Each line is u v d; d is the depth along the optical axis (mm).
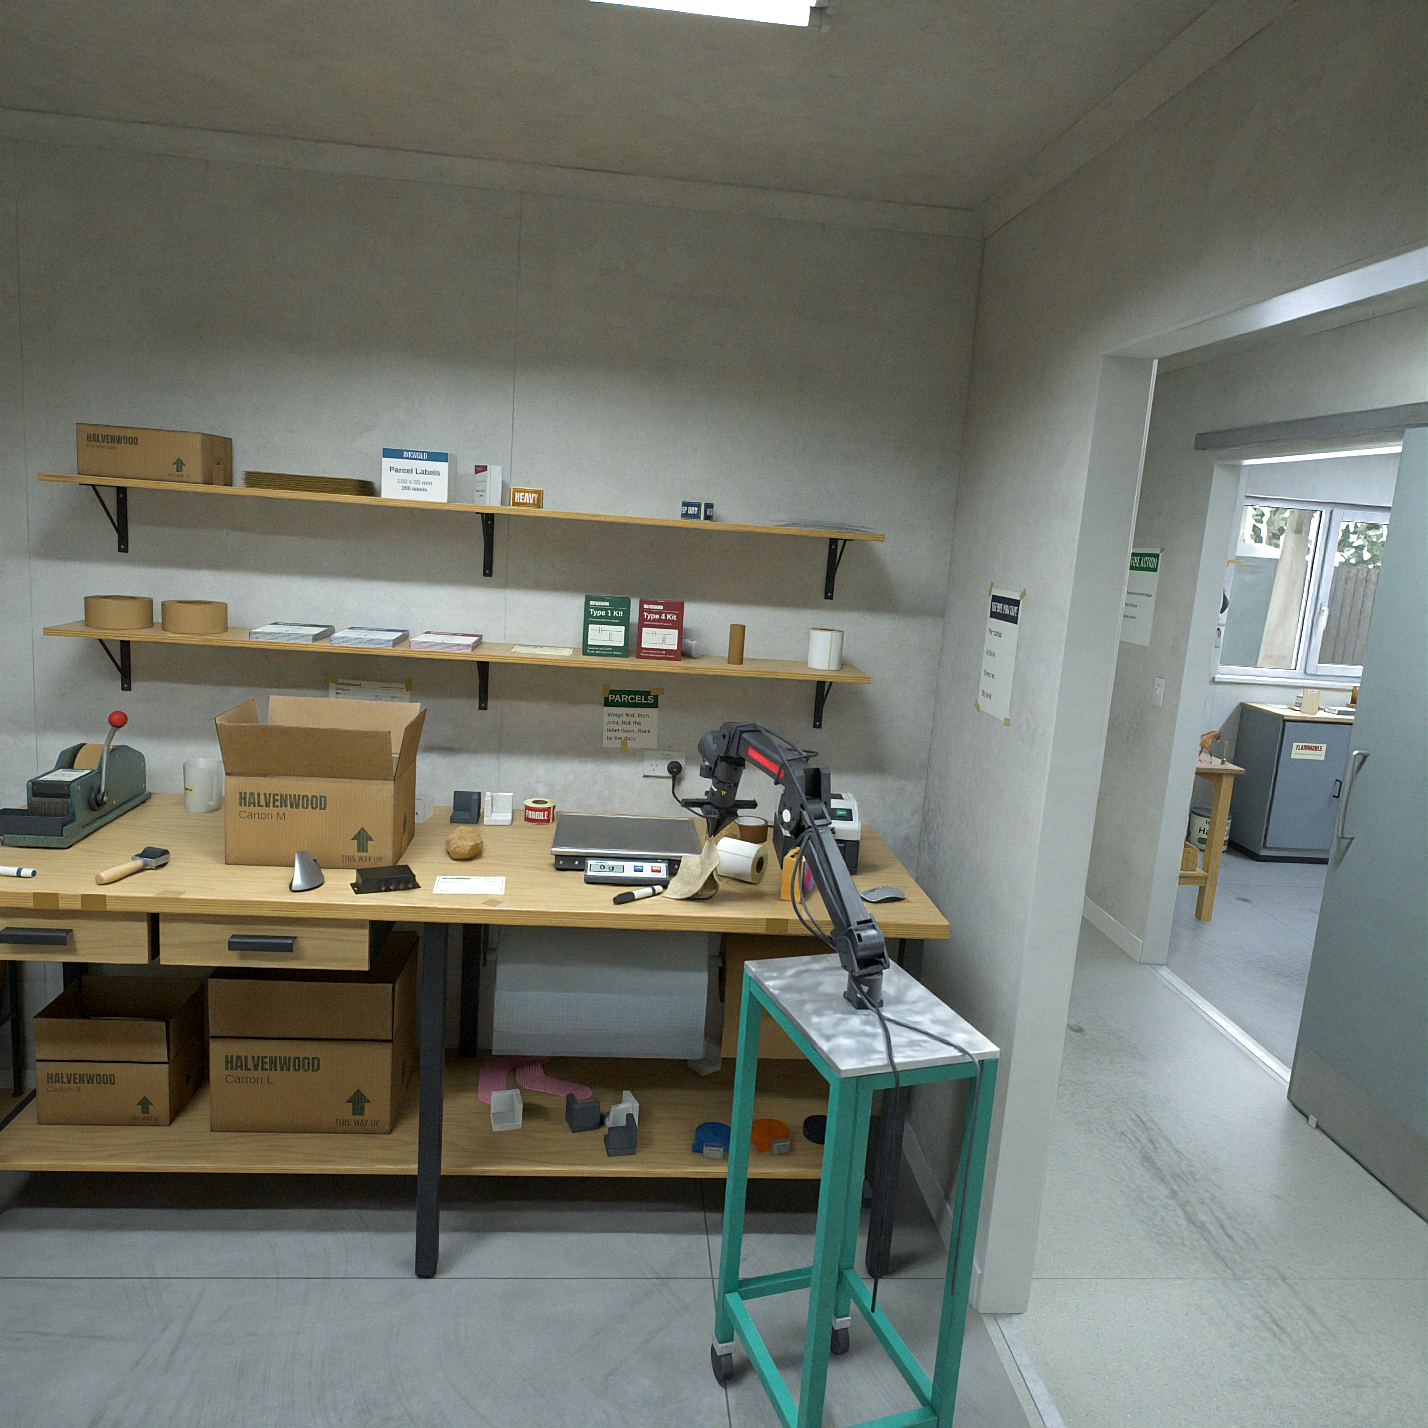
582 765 2908
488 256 2658
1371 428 3195
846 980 1958
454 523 2764
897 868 2632
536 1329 2243
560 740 2890
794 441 2805
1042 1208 2779
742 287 2725
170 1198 2570
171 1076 2517
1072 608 2114
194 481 2475
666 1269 2451
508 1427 1999
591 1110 2623
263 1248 2424
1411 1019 2920
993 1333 2328
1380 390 3251
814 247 2724
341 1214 2558
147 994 2686
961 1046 1736
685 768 2936
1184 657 4281
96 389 2630
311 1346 2155
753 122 2216
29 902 2091
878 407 2810
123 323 2610
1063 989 2260
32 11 1937
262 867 2315
